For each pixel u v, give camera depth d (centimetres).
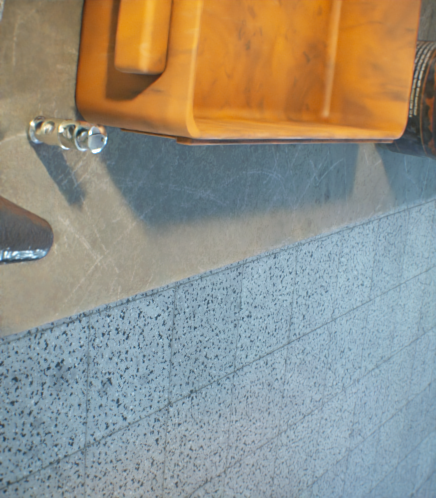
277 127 45.1
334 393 299.2
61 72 37.9
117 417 193.1
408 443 388.7
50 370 170.7
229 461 243.1
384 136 53.4
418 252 345.3
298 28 54.0
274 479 271.6
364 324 310.1
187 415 218.7
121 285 44.7
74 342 175.4
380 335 326.7
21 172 37.1
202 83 46.4
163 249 47.3
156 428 207.7
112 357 187.3
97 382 184.5
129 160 43.2
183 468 222.2
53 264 40.0
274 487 272.9
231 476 246.1
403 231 325.6
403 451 384.7
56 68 37.5
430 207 347.4
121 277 44.6
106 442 191.4
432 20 75.2
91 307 43.0
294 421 275.3
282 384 262.2
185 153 47.2
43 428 172.1
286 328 256.7
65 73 38.1
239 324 232.1
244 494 255.6
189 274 50.0
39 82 36.8
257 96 51.4
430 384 398.7
